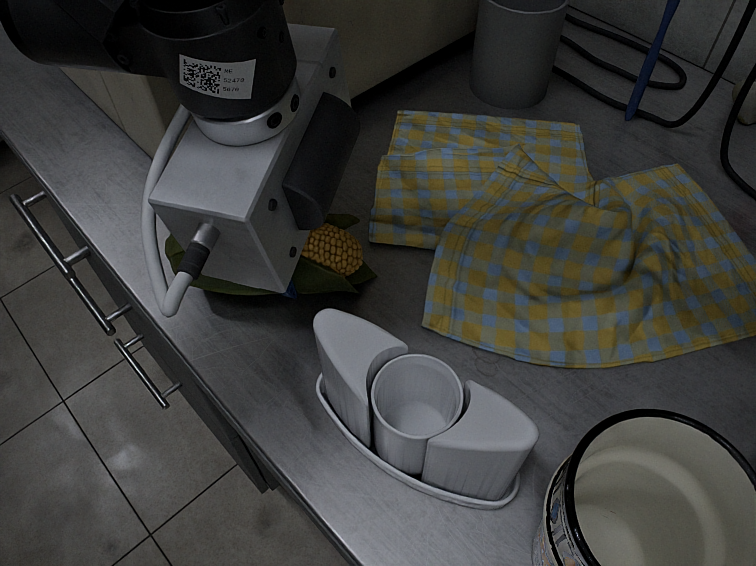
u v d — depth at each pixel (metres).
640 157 0.519
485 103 0.566
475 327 0.408
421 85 0.584
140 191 0.496
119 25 0.223
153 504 1.164
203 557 1.103
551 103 0.566
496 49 0.517
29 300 1.472
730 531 0.239
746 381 0.383
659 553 0.292
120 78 0.414
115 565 1.092
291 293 0.391
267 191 0.267
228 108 0.247
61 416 1.279
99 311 0.702
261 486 0.981
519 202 0.466
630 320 0.397
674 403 0.375
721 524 0.247
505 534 0.327
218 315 0.419
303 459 0.355
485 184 0.488
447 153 0.508
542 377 0.387
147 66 0.240
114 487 1.184
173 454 1.228
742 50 0.563
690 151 0.524
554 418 0.370
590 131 0.541
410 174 0.499
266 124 0.265
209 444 1.241
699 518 0.259
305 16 0.439
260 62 0.235
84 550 1.108
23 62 0.622
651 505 0.292
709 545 0.250
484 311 0.416
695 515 0.261
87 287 1.496
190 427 1.265
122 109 0.462
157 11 0.212
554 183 0.474
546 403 0.376
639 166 0.512
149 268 0.263
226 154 0.271
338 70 0.323
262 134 0.269
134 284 0.436
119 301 0.891
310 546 1.116
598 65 0.605
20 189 1.720
